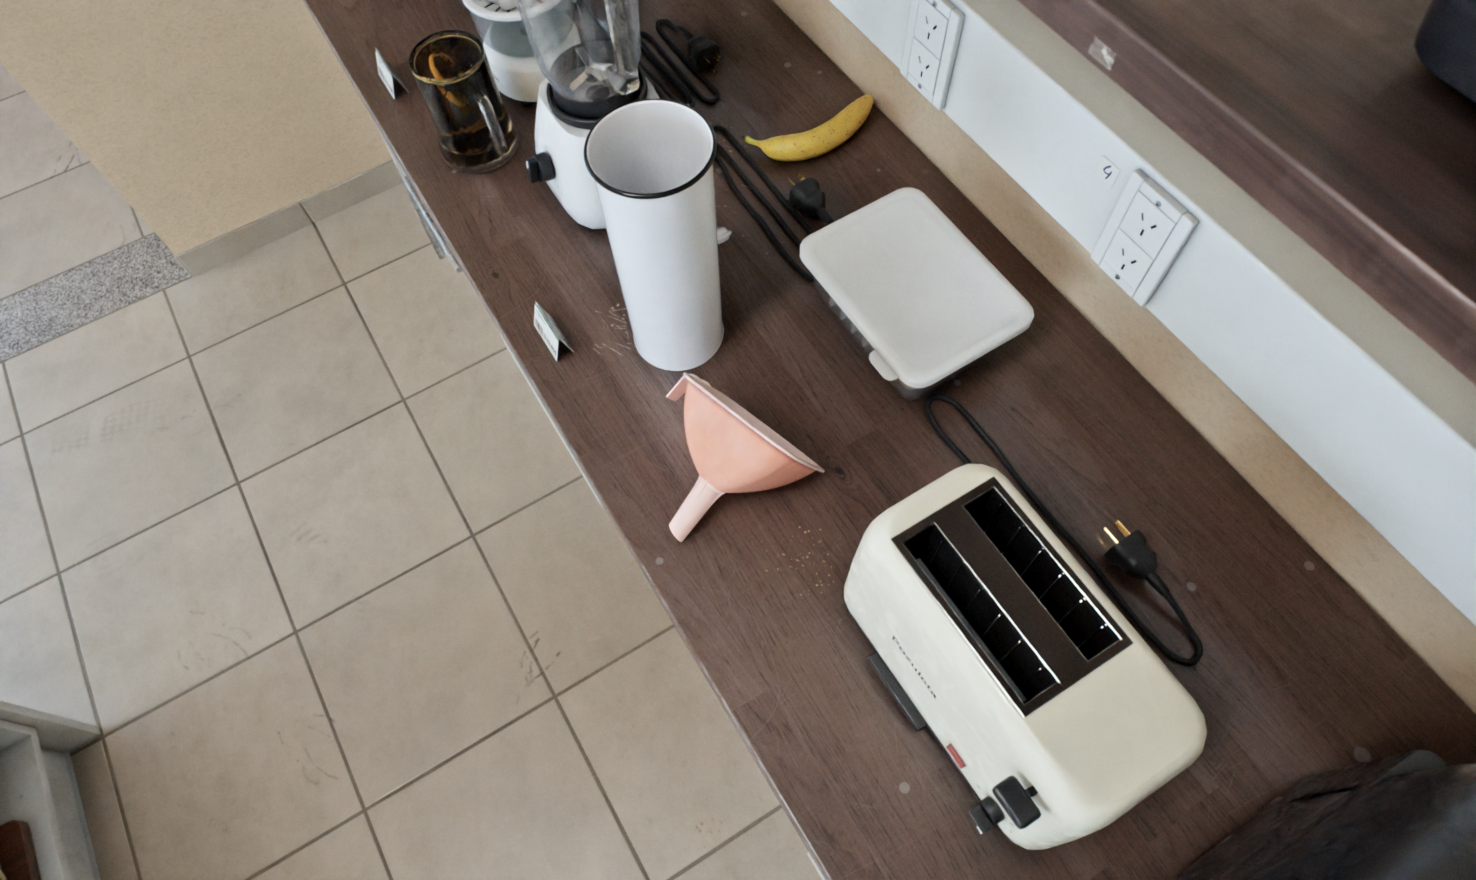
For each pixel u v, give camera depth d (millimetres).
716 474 880
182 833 1678
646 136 845
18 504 2010
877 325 945
